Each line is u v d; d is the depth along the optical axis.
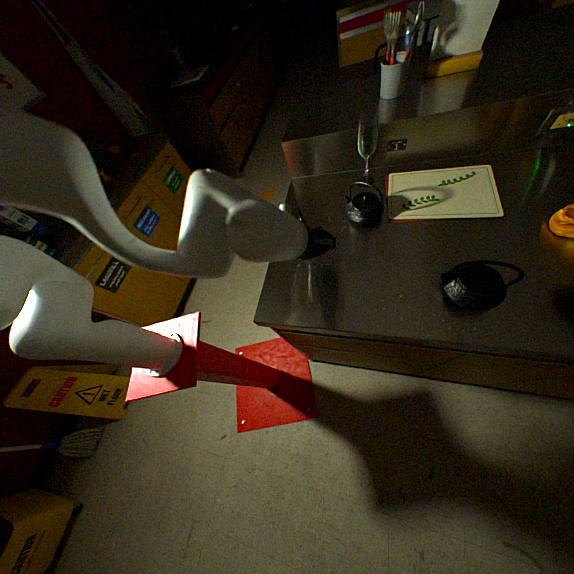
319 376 1.350
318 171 0.844
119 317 1.383
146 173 1.494
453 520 0.934
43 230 1.233
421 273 0.557
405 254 0.595
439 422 1.097
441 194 0.646
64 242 1.158
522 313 0.458
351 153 0.759
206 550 1.102
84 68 1.567
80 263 1.164
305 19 4.724
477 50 0.653
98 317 1.460
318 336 0.731
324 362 1.382
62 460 1.539
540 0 1.623
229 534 1.108
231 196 0.241
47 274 0.393
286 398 1.330
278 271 0.683
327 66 3.573
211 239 0.261
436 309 0.507
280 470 1.177
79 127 1.607
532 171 0.612
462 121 0.621
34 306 0.366
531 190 0.585
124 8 1.861
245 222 0.236
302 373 1.374
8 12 1.272
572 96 0.537
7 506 1.201
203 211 0.250
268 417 1.306
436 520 0.947
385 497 1.022
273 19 4.692
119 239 0.223
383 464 1.078
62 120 1.516
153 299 1.583
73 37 1.554
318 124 0.760
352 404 1.234
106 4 1.738
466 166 0.676
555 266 0.483
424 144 0.692
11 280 0.316
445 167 0.703
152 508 1.253
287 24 5.117
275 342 1.521
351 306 0.565
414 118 0.636
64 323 0.372
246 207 0.234
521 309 0.462
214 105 2.126
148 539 1.188
